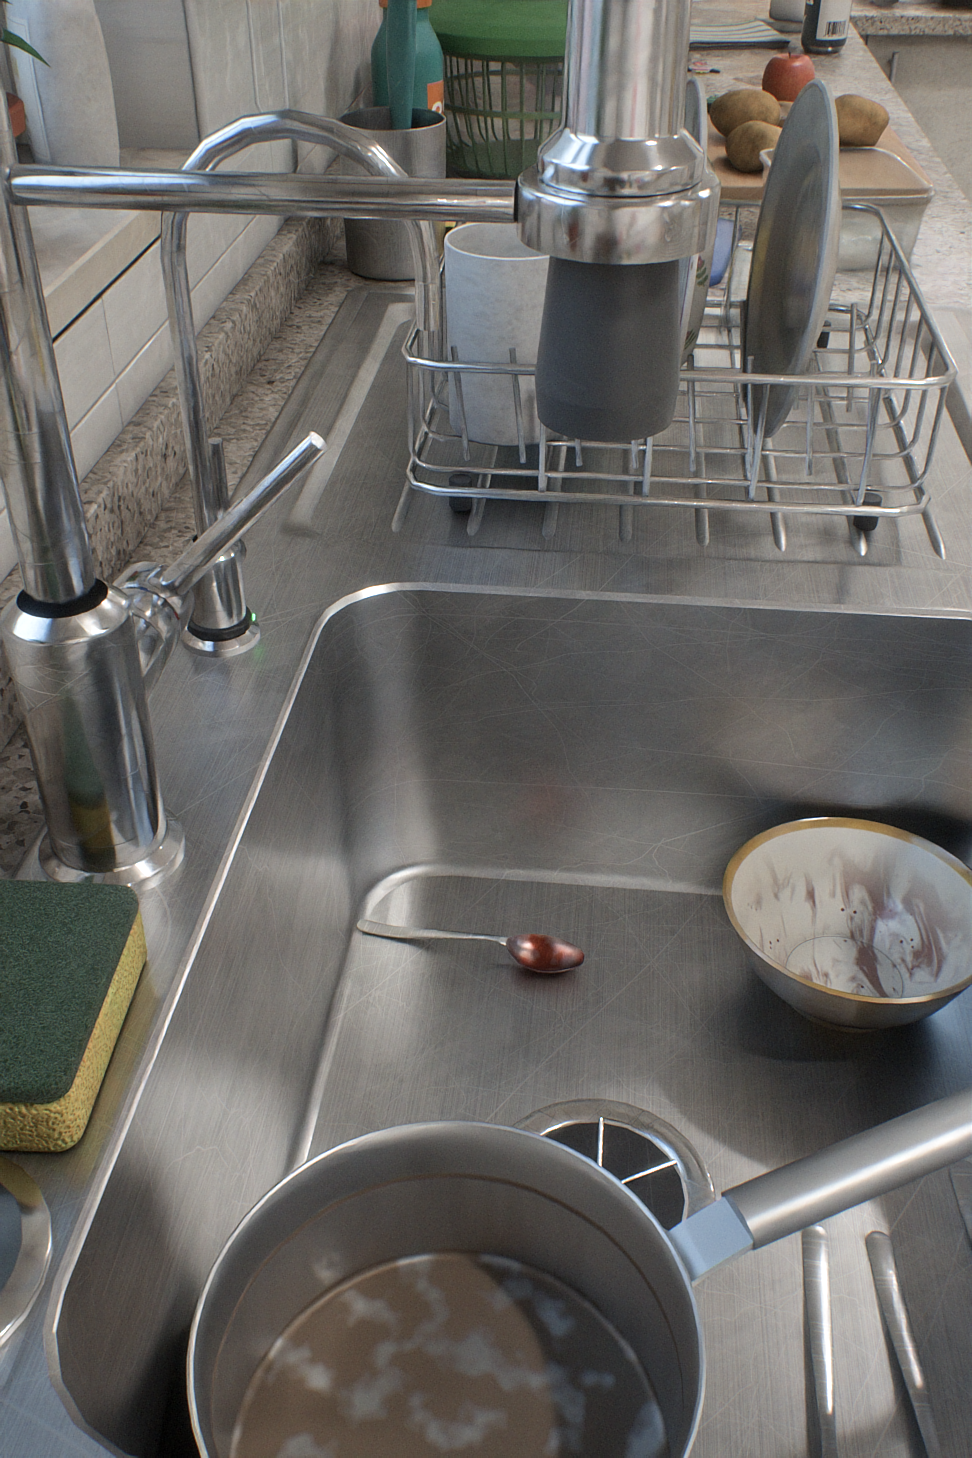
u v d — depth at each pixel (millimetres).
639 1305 569
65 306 713
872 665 746
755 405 874
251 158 1037
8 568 661
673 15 359
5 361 434
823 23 2003
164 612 566
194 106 916
